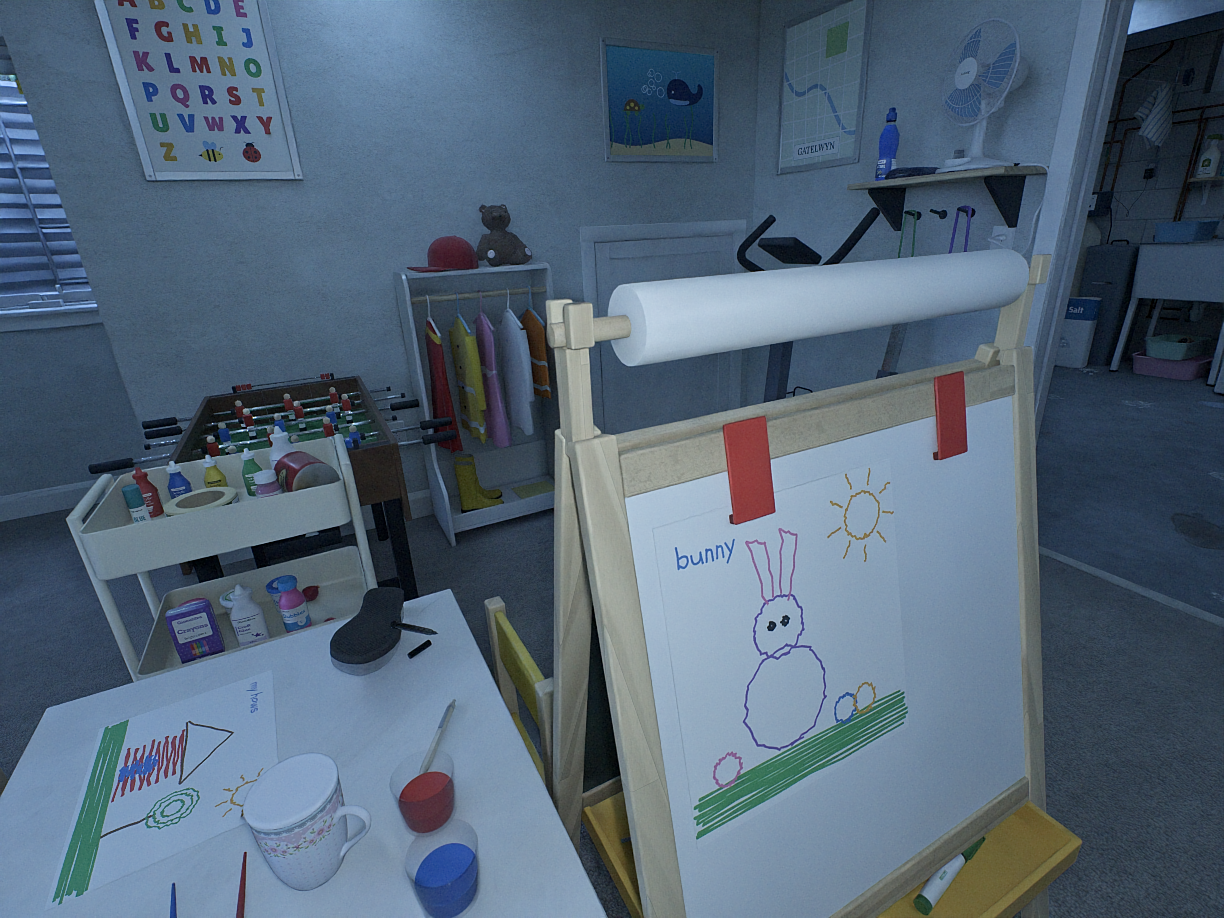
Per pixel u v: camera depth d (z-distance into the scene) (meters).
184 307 1.973
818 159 2.483
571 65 2.310
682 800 0.497
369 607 0.952
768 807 0.540
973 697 0.667
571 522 0.489
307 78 1.945
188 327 1.994
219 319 2.027
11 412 2.642
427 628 0.935
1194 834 1.111
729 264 2.922
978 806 0.690
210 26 1.795
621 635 0.452
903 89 2.105
